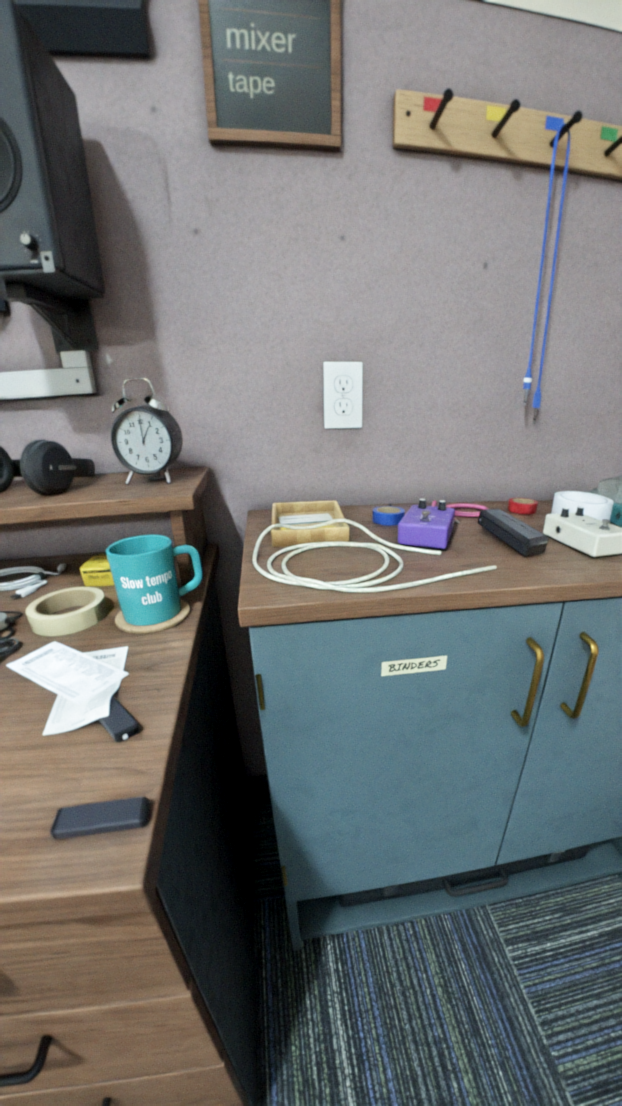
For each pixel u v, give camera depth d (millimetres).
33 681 480
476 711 645
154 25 538
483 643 591
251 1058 682
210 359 753
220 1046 488
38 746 392
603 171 696
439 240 726
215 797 661
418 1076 714
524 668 624
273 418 817
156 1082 489
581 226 747
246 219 667
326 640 547
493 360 834
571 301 805
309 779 648
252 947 875
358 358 794
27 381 691
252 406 801
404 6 571
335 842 724
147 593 563
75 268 527
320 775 648
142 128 589
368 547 676
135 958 355
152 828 323
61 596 630
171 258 673
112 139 589
